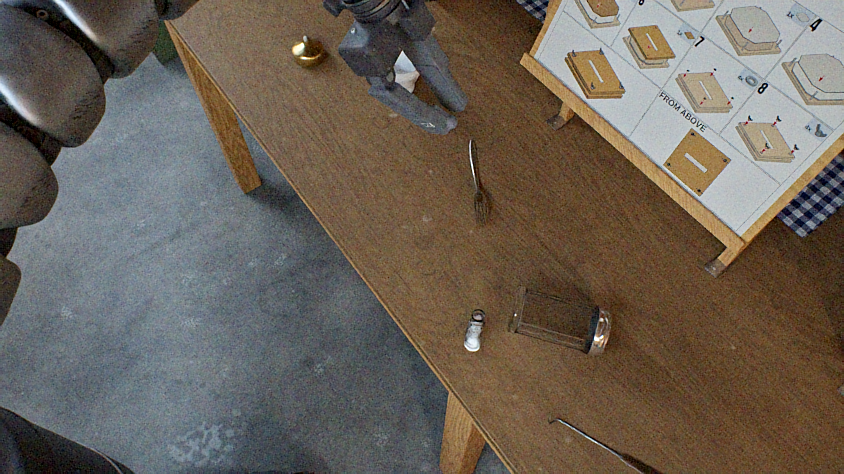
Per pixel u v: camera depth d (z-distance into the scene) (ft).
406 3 2.183
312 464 5.623
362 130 3.913
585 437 2.959
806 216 3.619
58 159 7.350
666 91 2.783
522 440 2.948
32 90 1.211
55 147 1.319
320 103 4.025
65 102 1.265
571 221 3.584
